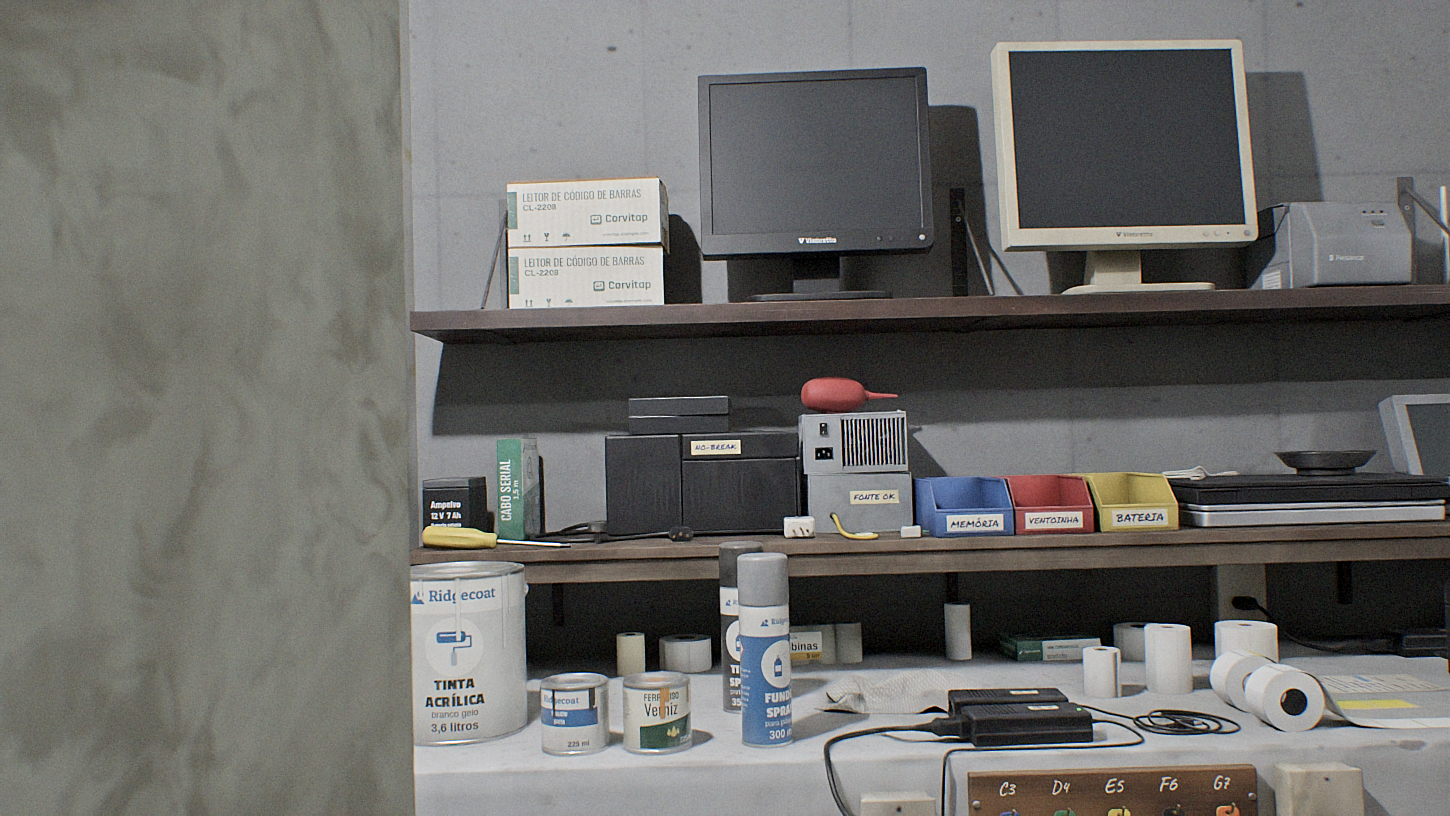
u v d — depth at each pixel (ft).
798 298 5.353
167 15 1.625
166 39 1.622
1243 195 5.589
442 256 6.000
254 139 1.793
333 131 1.989
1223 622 4.900
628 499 5.438
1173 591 5.984
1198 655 5.544
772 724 4.072
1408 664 5.205
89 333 1.477
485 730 4.263
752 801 3.909
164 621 1.582
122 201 1.536
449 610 4.231
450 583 4.235
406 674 2.149
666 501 5.439
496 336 5.500
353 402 2.018
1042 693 4.335
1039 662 5.478
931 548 5.002
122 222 1.535
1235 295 5.307
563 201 5.452
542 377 5.987
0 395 1.351
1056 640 5.517
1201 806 3.875
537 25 6.037
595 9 6.042
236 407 1.734
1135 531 5.112
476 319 5.275
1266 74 6.061
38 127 1.413
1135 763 3.923
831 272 5.732
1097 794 3.873
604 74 6.033
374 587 2.060
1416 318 5.917
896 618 5.969
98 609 1.476
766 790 3.910
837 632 5.630
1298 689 4.107
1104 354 6.014
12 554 1.359
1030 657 5.500
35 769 1.379
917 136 5.568
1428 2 6.078
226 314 1.720
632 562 5.009
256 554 1.765
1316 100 6.060
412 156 6.013
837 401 5.600
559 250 5.448
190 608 1.630
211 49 1.708
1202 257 6.032
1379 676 4.964
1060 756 3.922
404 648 2.146
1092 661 4.717
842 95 5.609
